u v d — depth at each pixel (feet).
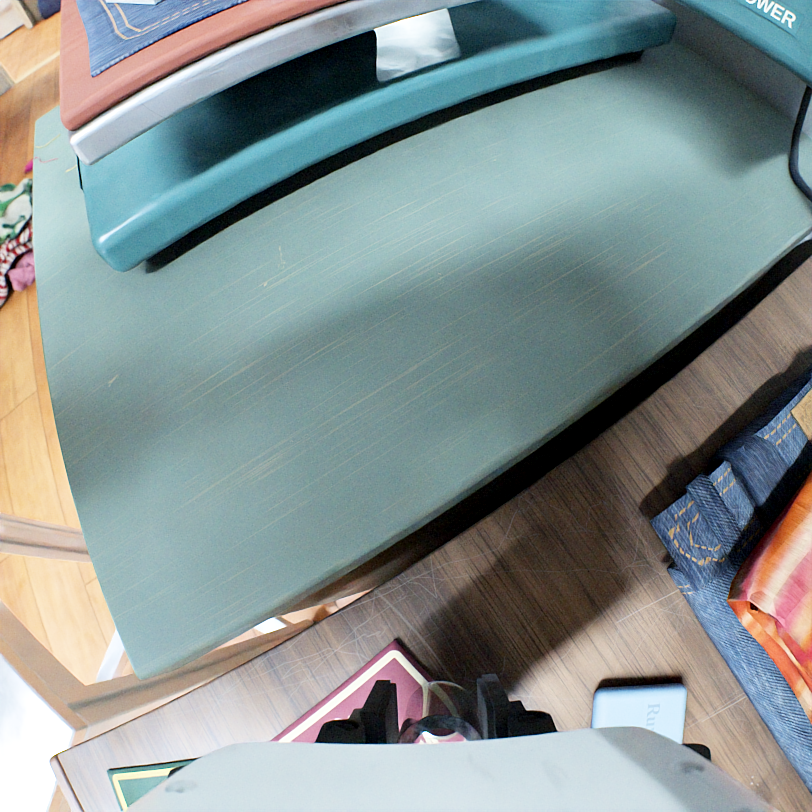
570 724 0.500
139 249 0.572
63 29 0.470
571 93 0.760
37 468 3.350
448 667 0.542
